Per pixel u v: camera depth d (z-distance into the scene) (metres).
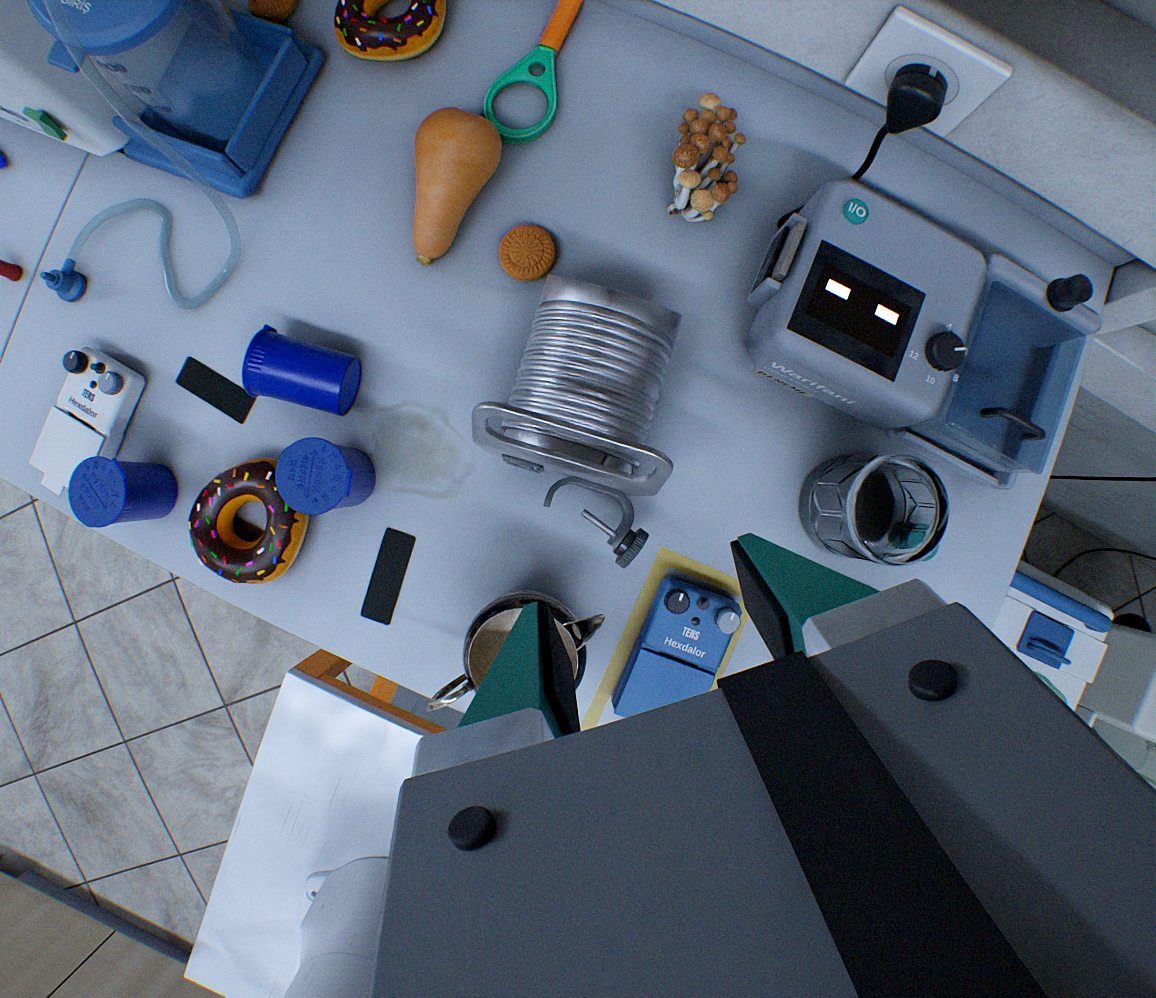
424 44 0.492
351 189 0.513
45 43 0.375
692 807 0.072
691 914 0.060
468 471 0.521
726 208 0.523
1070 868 0.050
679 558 0.527
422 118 0.513
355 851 0.643
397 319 0.517
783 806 0.064
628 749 0.084
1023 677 0.072
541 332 0.441
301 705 0.638
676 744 0.082
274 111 0.477
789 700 0.080
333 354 0.477
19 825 1.400
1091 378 0.684
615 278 0.521
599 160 0.519
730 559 0.529
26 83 0.383
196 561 0.516
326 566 0.519
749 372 0.526
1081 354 0.535
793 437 0.528
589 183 0.519
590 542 0.525
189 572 0.516
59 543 1.389
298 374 0.466
